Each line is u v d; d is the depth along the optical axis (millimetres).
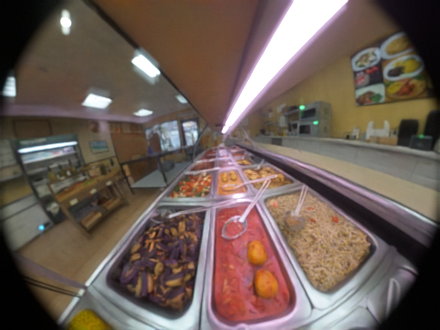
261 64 106
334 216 131
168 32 53
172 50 87
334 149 750
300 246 117
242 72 149
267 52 77
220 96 326
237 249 162
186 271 116
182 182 507
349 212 121
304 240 124
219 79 206
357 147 440
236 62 140
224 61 136
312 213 168
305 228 145
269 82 216
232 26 57
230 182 495
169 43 72
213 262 128
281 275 87
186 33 62
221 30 64
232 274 110
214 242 176
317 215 153
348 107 599
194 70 154
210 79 202
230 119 652
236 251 157
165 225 234
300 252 108
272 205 264
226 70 168
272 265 110
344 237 78
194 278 110
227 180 512
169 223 247
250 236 189
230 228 224
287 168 475
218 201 321
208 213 266
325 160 332
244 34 70
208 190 425
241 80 178
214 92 285
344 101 627
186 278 104
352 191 125
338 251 64
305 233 132
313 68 107
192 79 188
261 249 132
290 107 1819
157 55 90
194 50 98
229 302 63
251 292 74
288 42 51
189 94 280
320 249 87
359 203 96
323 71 733
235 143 2246
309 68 113
